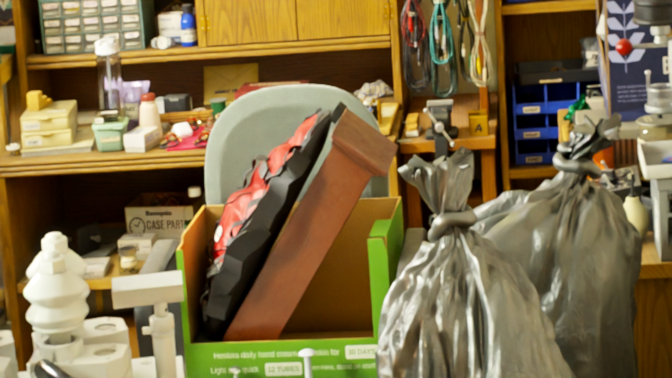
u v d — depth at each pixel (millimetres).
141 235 5604
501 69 5480
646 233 4090
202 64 5870
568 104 5502
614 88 4487
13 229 5445
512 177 5546
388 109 5486
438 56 5471
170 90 5897
